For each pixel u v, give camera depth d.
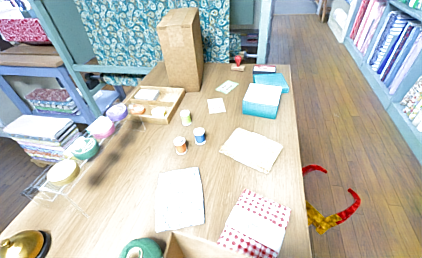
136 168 0.574
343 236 1.214
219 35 1.056
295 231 0.421
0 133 2.126
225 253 0.145
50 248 0.433
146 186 0.528
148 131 0.686
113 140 0.667
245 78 0.898
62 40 1.255
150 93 0.816
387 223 1.248
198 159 0.581
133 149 0.630
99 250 0.423
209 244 0.144
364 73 2.498
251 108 0.686
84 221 0.471
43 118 1.581
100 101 2.122
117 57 1.277
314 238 1.218
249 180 0.518
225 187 0.508
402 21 2.008
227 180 0.523
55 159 1.689
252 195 0.470
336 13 3.672
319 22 4.095
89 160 0.610
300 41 3.451
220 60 1.134
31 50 1.656
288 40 3.524
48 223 0.474
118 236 0.440
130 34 1.166
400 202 1.336
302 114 2.059
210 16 1.013
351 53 2.922
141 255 0.344
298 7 5.045
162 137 0.659
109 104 2.067
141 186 0.529
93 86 1.506
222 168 0.551
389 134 1.775
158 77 0.967
